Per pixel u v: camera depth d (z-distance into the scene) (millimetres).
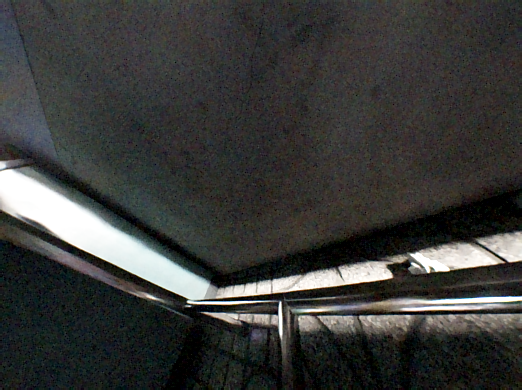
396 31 111
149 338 320
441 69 118
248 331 306
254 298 134
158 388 288
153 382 288
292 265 354
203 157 237
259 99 166
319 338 209
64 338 241
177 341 354
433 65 117
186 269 473
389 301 67
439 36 107
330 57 130
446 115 136
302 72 142
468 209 184
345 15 112
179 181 287
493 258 143
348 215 247
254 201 276
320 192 230
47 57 185
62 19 154
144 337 315
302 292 104
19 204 280
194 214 350
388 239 234
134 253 389
